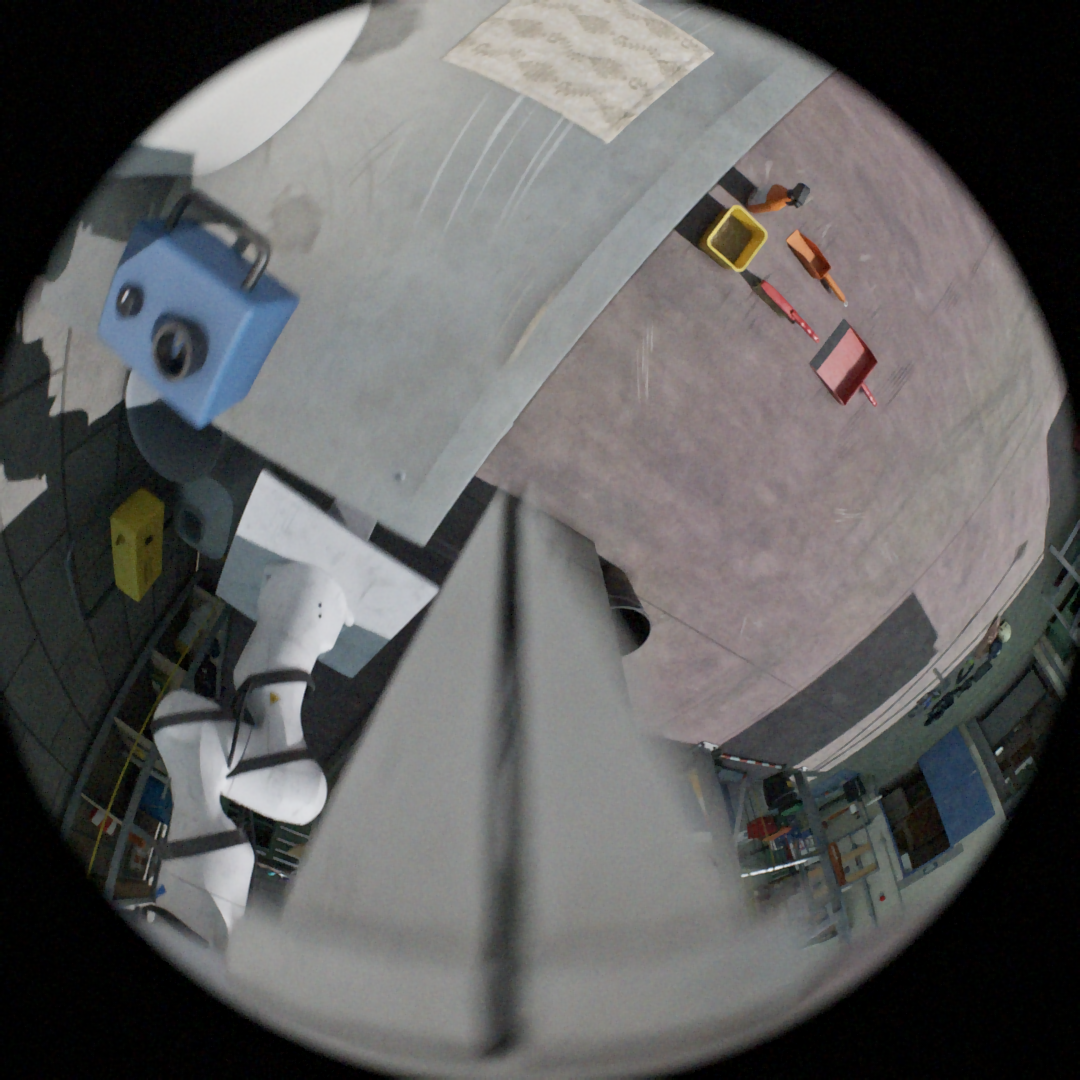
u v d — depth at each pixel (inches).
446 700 2.00
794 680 86.31
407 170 9.34
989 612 84.42
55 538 18.63
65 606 22.06
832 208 32.16
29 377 10.04
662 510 58.37
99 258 8.11
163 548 44.56
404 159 9.09
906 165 23.83
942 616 80.04
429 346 12.94
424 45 6.22
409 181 9.59
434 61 6.74
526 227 10.77
